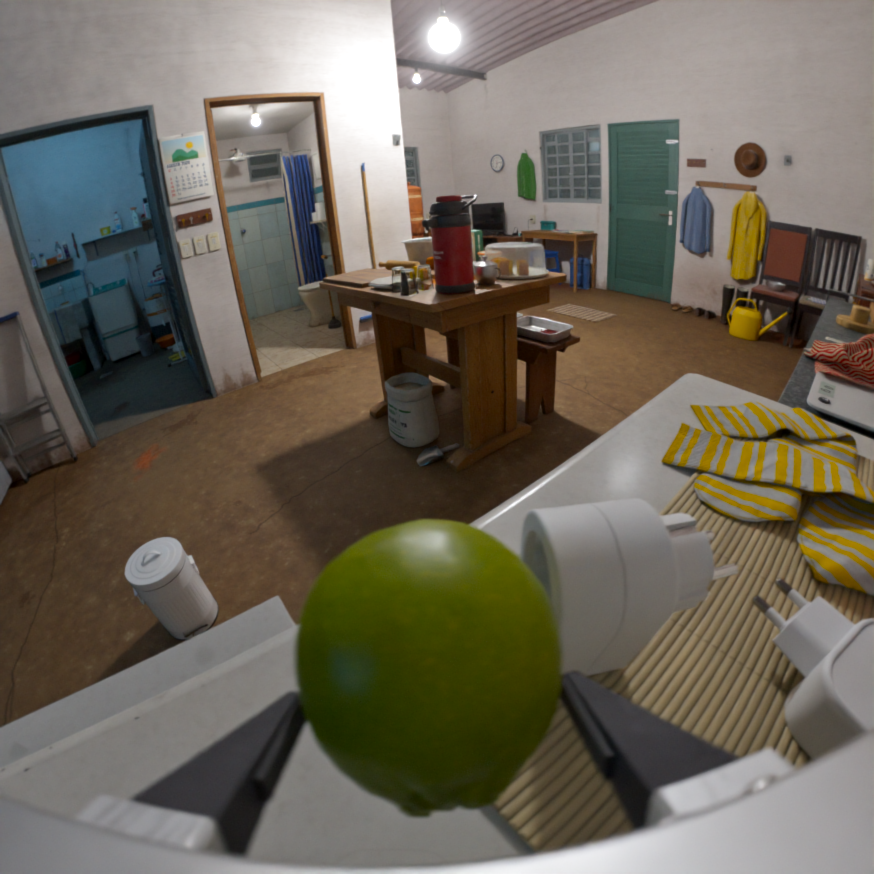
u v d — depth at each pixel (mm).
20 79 1244
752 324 3045
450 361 2477
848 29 1688
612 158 4018
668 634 154
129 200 3925
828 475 199
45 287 3621
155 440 2310
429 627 67
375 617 69
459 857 92
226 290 2589
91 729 123
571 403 2296
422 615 68
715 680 130
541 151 4714
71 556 1404
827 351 553
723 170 3124
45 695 842
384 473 1857
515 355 1801
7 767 98
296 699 83
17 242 1589
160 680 164
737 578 172
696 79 2857
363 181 2886
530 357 1920
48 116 1428
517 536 225
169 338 4331
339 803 109
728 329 3400
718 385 367
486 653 65
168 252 2352
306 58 2194
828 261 2634
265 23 1915
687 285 3995
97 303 3775
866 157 2058
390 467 1894
